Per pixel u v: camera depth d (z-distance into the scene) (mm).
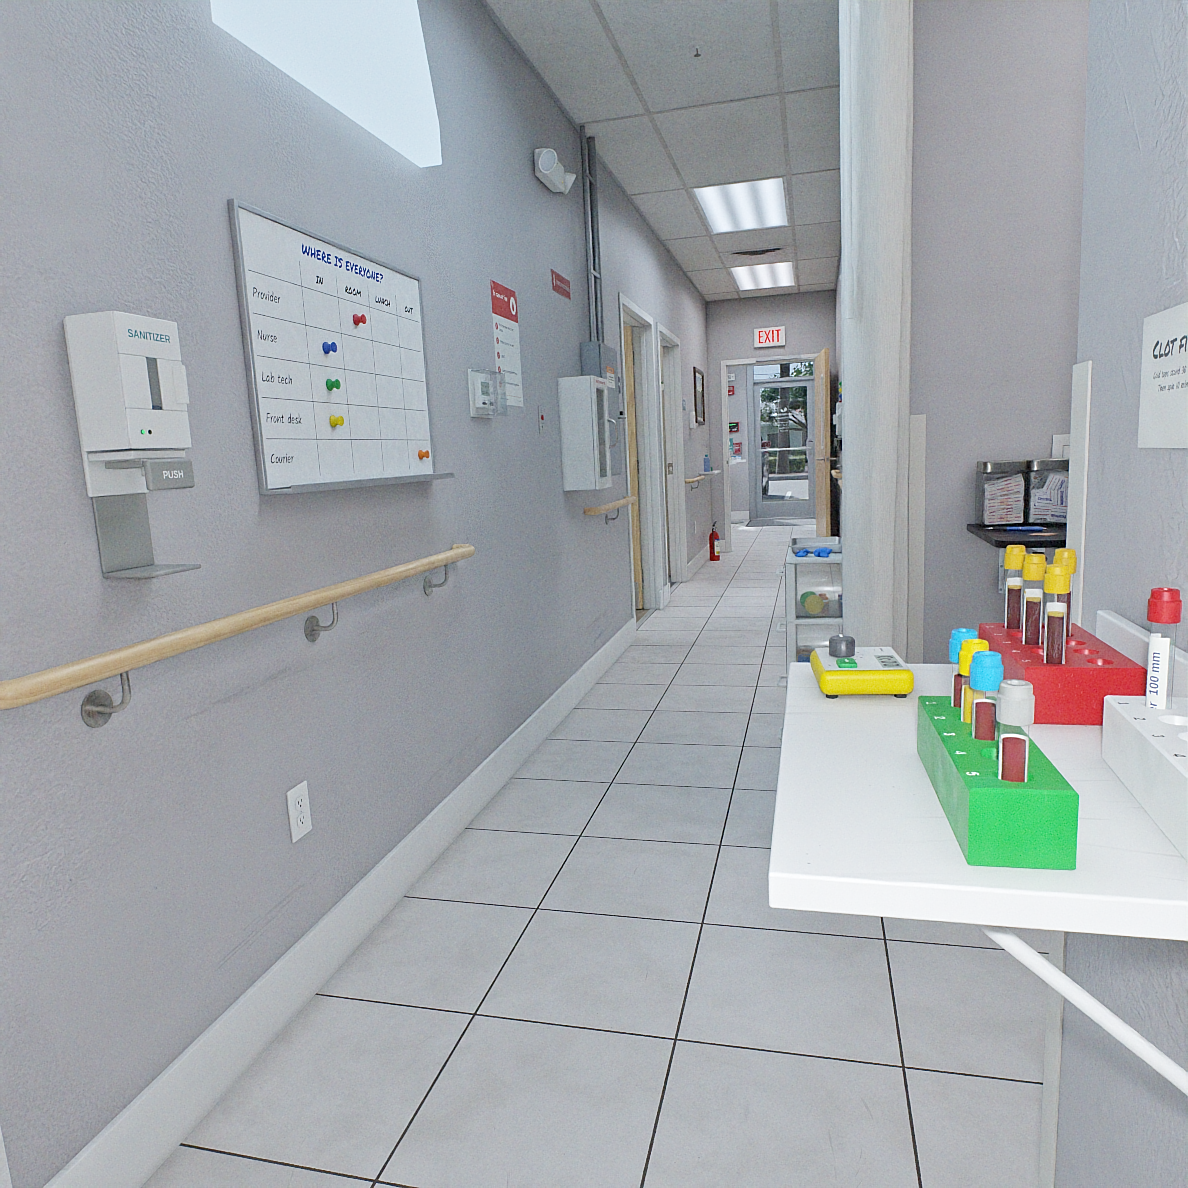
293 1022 1794
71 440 1293
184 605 1525
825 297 8827
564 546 3868
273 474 1762
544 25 3108
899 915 401
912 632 2434
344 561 2050
